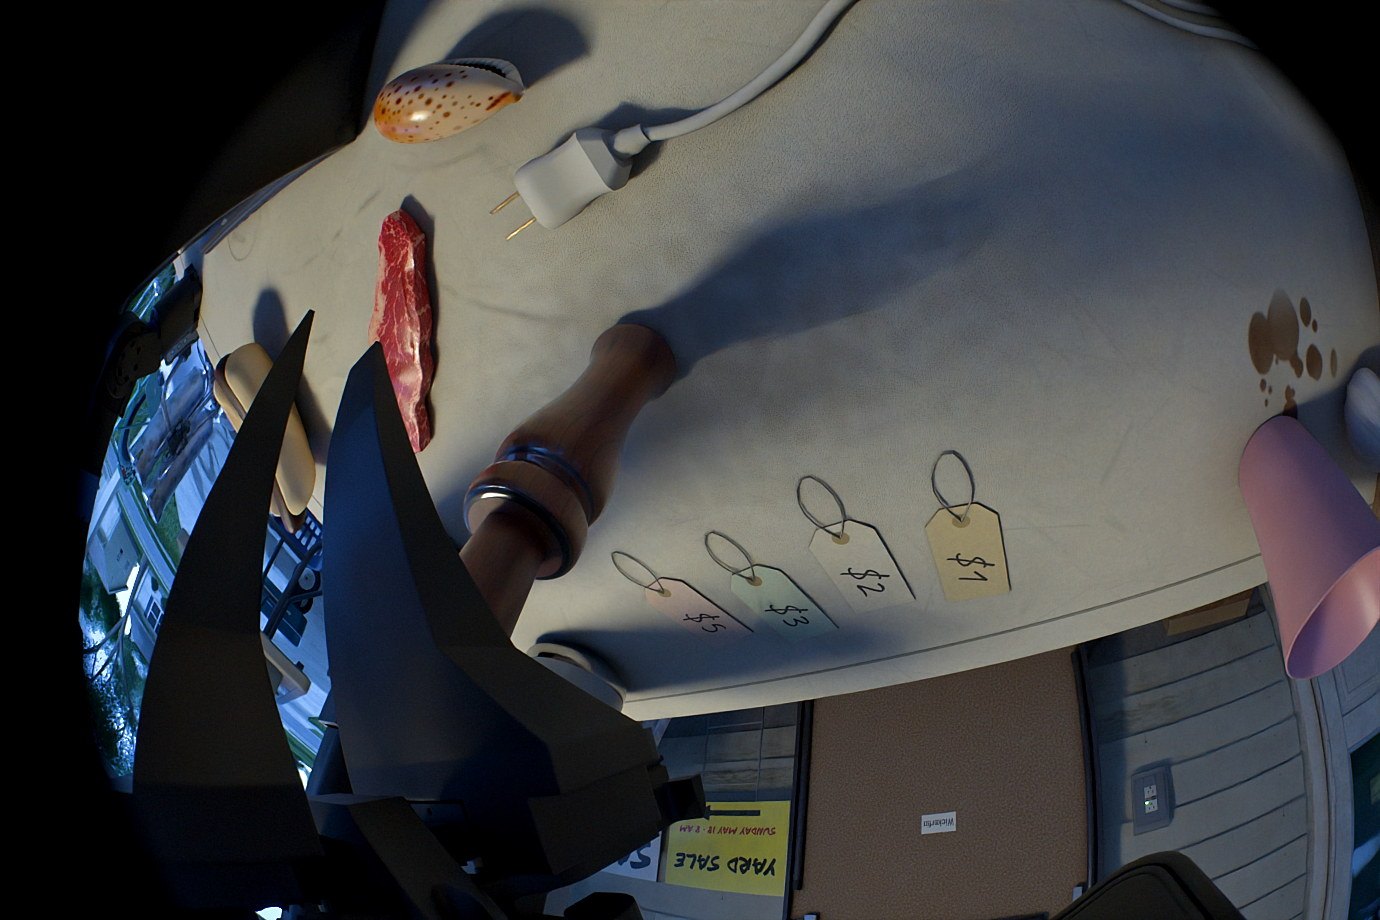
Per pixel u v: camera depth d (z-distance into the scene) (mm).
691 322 182
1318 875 437
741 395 202
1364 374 89
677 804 121
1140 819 942
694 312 179
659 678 375
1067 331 157
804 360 187
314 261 153
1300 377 126
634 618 324
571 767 60
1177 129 81
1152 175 101
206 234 84
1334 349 104
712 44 101
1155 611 248
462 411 224
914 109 112
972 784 1232
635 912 59
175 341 129
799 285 166
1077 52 74
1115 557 227
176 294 100
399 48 70
